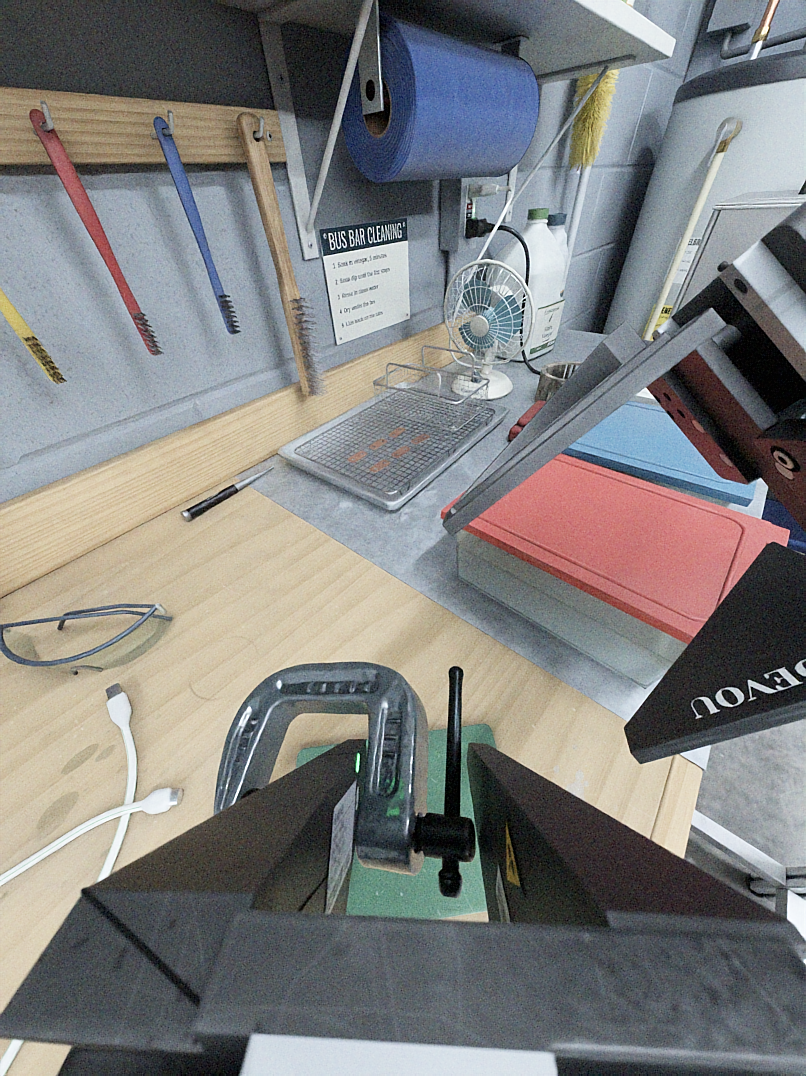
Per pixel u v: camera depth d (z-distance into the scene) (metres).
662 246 1.120
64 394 0.384
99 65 0.312
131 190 0.359
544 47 0.521
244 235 0.447
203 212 0.407
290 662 0.328
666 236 1.102
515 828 0.068
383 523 0.459
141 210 0.369
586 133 0.800
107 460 0.432
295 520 0.472
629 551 0.273
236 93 0.386
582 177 0.908
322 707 0.150
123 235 0.367
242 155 0.395
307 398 0.595
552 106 0.778
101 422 0.418
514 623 0.345
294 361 0.575
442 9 0.388
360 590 0.383
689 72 1.219
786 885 0.738
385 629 0.347
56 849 0.237
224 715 0.297
